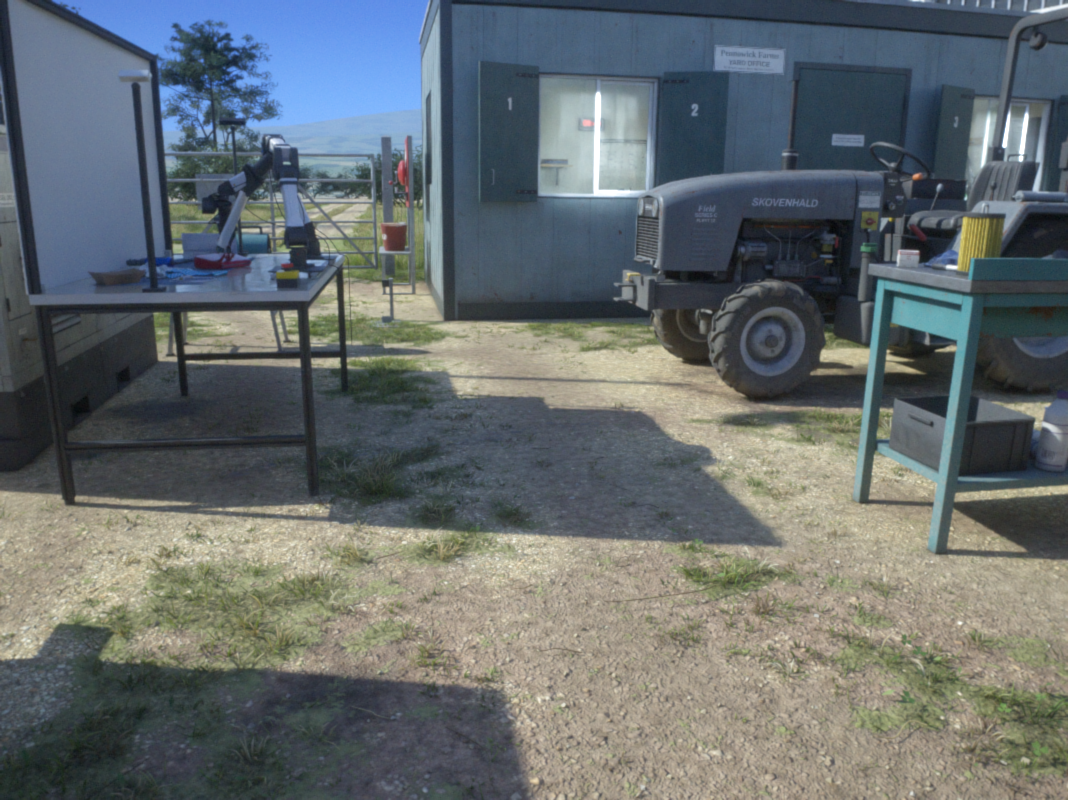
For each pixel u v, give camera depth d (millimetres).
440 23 6044
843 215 4296
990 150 4954
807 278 4472
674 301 4320
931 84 6858
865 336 4216
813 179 4233
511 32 6156
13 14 2416
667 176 6564
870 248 4113
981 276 2191
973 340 2248
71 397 3550
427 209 8515
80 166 2938
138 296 2563
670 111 6436
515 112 6181
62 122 2781
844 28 6602
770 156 6763
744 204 4191
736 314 4018
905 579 2249
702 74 6326
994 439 2429
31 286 2508
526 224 6547
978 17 6778
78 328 3659
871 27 6708
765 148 6740
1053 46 6970
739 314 4019
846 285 4451
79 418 3684
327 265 3416
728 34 6449
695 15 6438
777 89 6630
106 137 3203
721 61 6486
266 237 5204
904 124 6899
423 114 8707
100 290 2619
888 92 6803
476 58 6159
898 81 6795
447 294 6570
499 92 6078
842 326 4400
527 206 6512
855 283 4364
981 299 2220
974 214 2259
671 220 4168
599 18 6241
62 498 2697
